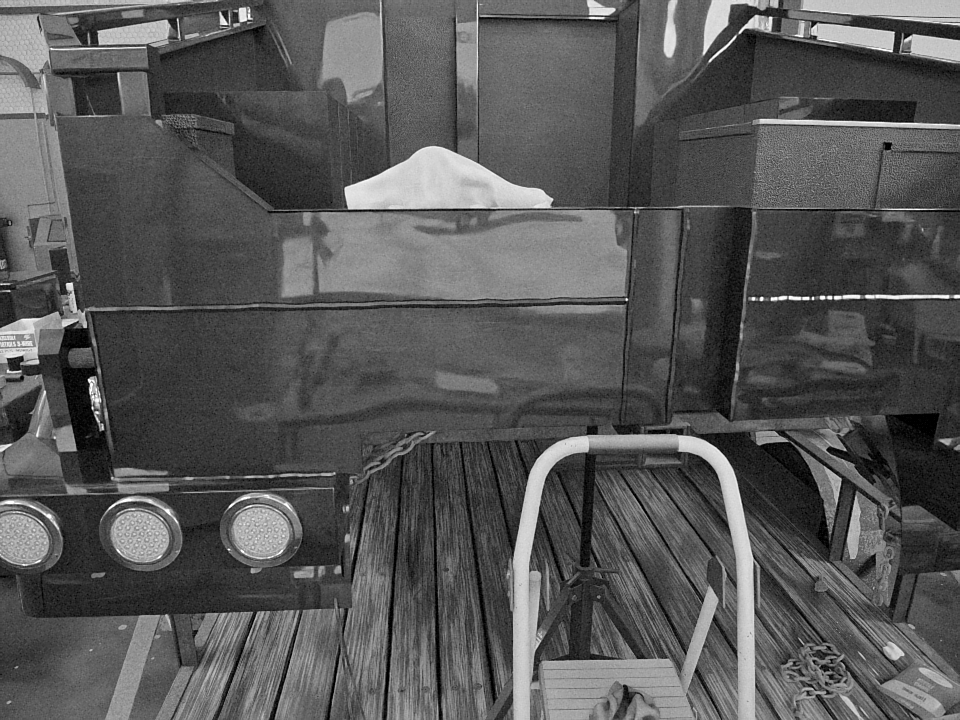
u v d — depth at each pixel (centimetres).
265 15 284.4
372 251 101.8
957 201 147.0
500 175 350.6
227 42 248.2
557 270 104.9
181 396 106.0
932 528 135.2
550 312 106.8
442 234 101.9
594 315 107.5
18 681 237.0
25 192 695.4
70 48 91.1
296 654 185.3
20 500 103.4
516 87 338.4
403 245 101.9
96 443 124.2
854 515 237.7
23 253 713.3
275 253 100.7
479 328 106.7
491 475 295.9
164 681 239.2
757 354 111.8
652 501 271.9
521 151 347.9
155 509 104.9
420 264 102.9
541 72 337.2
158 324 102.4
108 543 106.1
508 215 101.8
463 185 107.1
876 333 112.5
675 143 285.6
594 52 336.4
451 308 105.3
